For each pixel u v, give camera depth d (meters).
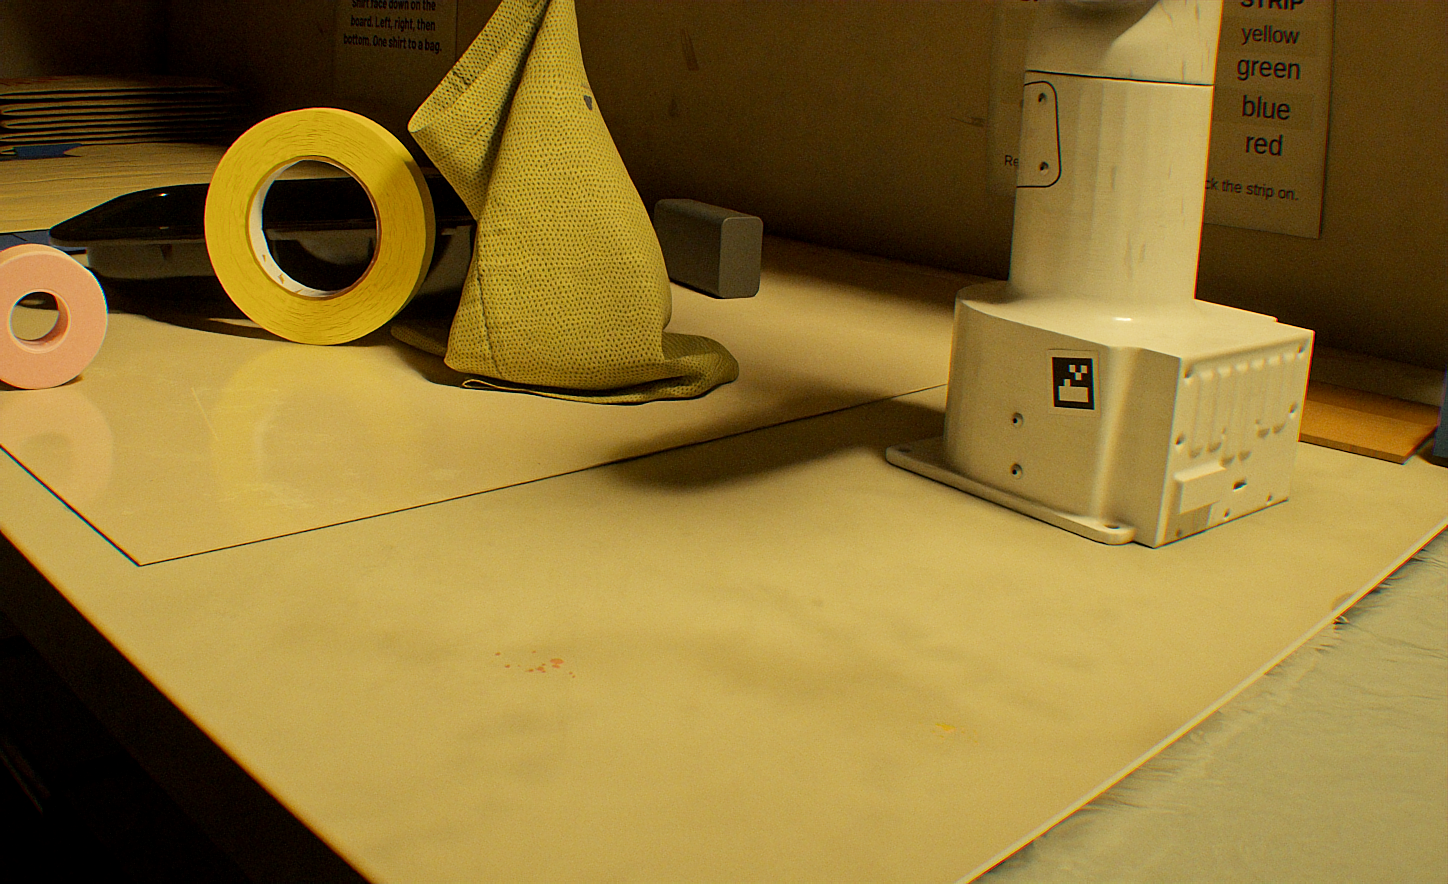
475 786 0.339
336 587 0.457
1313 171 0.883
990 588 0.474
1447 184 0.812
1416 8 0.813
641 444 0.623
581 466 0.590
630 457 0.606
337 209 0.943
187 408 0.648
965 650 0.425
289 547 0.490
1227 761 0.326
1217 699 0.389
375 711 0.375
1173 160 0.538
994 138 1.079
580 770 0.349
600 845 0.315
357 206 0.942
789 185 1.250
